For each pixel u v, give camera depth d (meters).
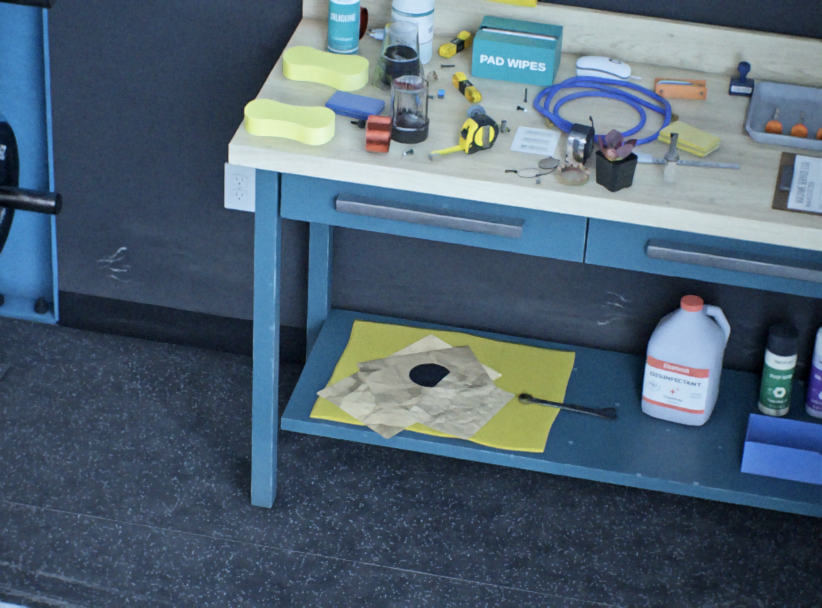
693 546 5.196
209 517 5.208
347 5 4.985
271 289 4.945
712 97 4.980
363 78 4.942
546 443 5.161
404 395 5.281
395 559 5.115
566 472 5.112
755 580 5.108
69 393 5.571
